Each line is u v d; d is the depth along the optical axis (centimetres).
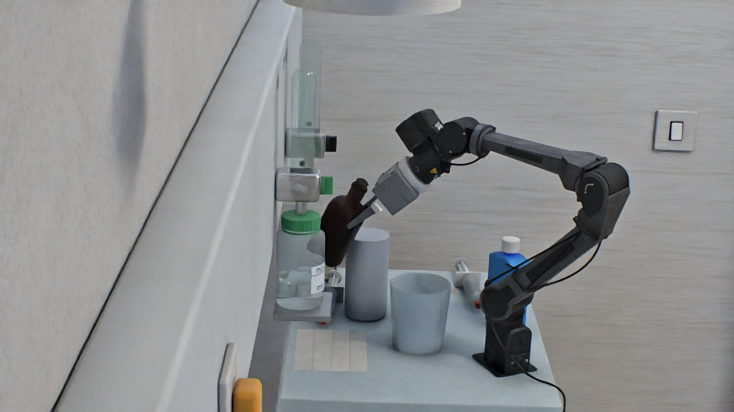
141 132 110.1
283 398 215.9
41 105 74.4
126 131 102.9
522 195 282.4
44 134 75.4
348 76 274.3
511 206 283.2
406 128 229.2
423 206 283.2
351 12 96.6
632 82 274.6
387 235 245.8
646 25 270.8
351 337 240.3
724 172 280.7
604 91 275.2
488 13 270.1
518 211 283.5
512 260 240.3
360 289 245.4
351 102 276.1
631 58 273.0
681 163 280.1
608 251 286.4
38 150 74.1
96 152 91.1
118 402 79.9
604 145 278.9
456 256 286.7
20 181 70.3
